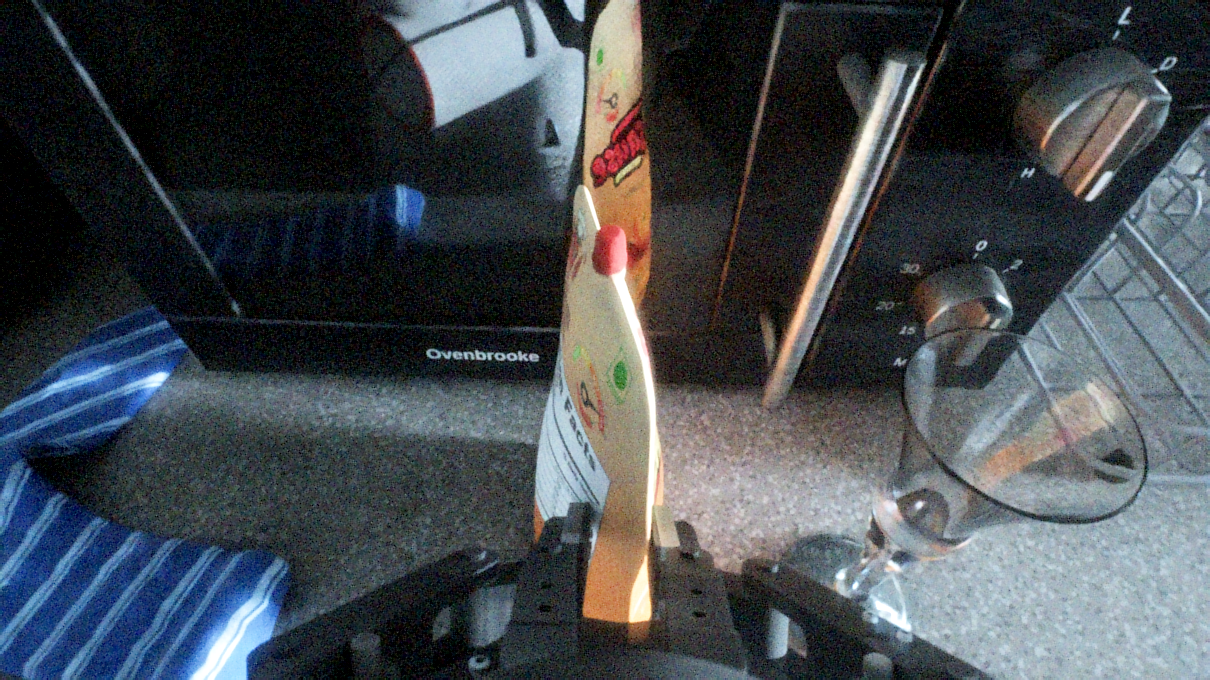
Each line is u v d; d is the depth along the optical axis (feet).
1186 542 1.028
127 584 0.910
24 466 0.965
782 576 0.462
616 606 0.740
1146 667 0.899
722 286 0.959
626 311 0.480
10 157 1.232
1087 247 0.883
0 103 0.744
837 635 0.390
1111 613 0.949
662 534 0.548
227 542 0.993
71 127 0.767
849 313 0.999
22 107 0.748
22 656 0.857
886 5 0.643
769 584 0.448
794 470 1.102
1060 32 0.657
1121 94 0.632
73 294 1.353
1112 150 0.645
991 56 0.678
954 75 0.695
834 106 0.726
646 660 0.204
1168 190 1.708
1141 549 1.018
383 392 1.196
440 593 0.420
